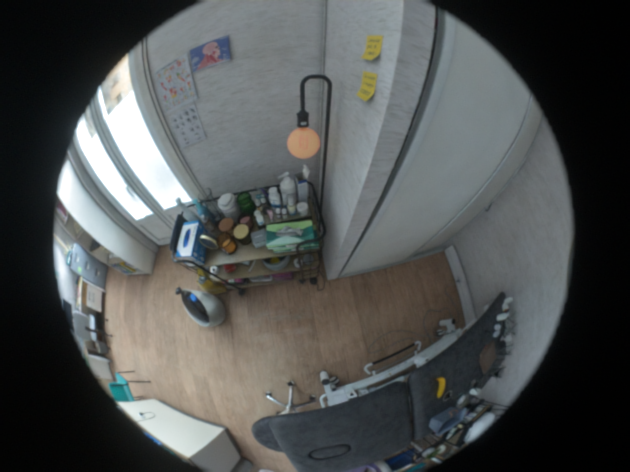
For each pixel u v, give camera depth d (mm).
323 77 346
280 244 772
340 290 1415
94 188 400
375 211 645
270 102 608
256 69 432
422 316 1258
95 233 478
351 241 781
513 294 569
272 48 349
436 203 652
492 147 313
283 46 350
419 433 237
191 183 880
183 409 572
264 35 274
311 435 314
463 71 111
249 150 832
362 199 507
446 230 1163
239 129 697
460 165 426
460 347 513
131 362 634
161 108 386
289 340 1192
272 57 394
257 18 170
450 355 505
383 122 274
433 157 397
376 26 105
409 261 1548
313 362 1098
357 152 433
